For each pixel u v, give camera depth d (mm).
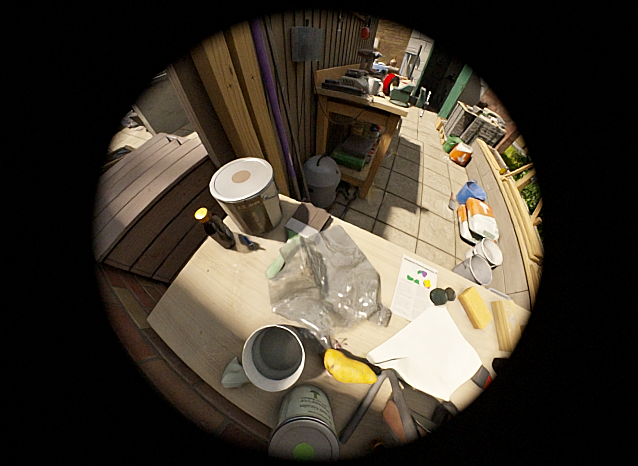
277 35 445
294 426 152
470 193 1423
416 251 1263
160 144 611
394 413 184
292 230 419
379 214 1439
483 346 294
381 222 1400
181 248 622
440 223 1440
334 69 889
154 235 479
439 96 4053
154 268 518
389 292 369
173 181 470
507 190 1172
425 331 320
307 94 852
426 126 2813
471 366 259
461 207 1458
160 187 452
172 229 547
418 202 1564
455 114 2149
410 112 3193
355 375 234
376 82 757
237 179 320
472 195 1410
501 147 1777
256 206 326
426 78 4813
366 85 861
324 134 1142
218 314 320
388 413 193
